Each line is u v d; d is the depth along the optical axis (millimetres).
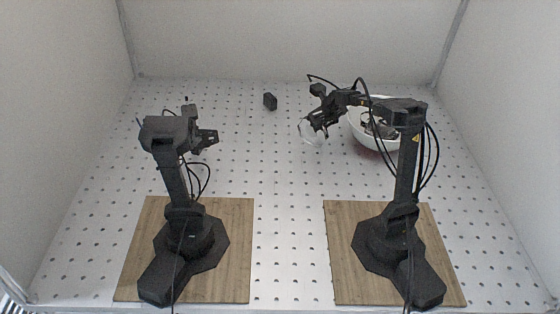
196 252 1003
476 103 1397
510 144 1197
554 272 1002
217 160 1347
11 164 887
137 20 1539
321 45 1620
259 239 1104
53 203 1070
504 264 1078
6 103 864
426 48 1631
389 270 1024
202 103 1584
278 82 1728
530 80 1114
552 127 1024
